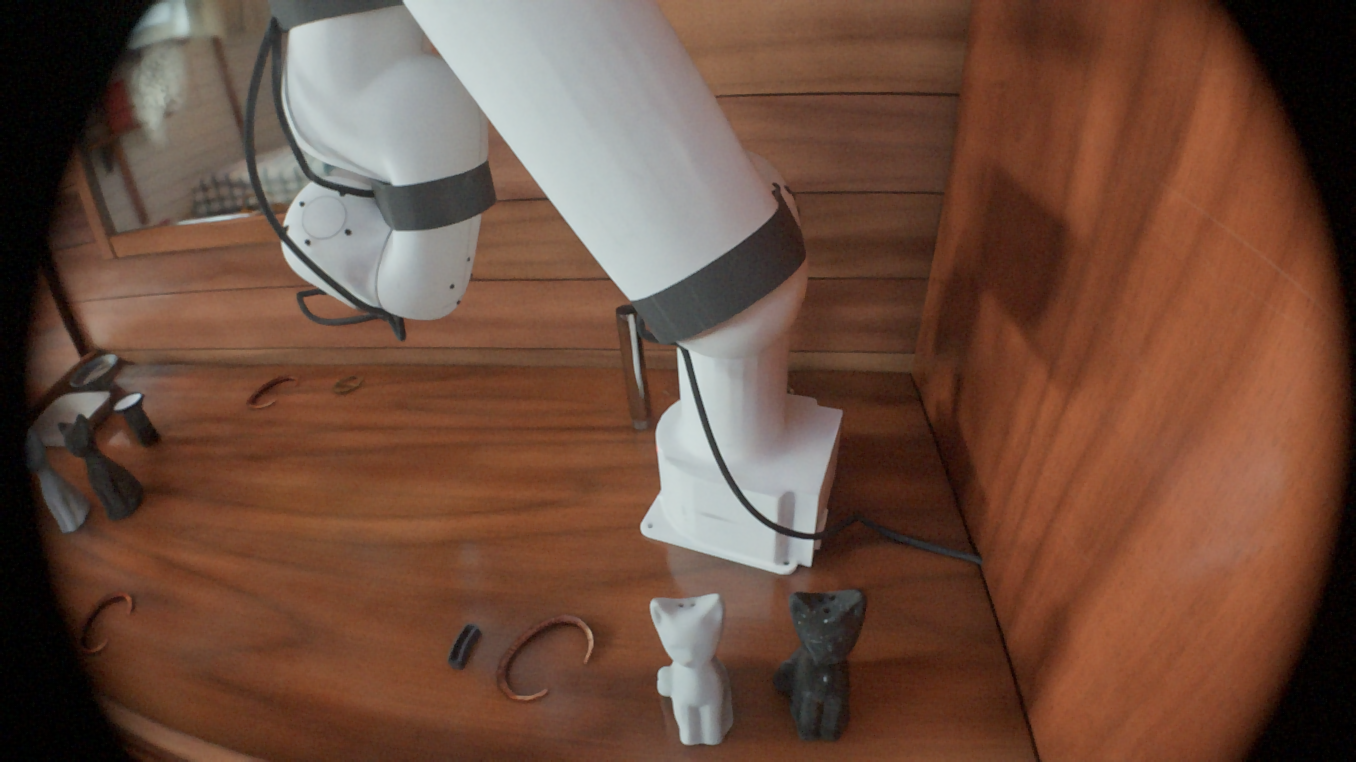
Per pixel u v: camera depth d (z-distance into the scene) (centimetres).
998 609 38.8
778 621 39.8
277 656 38.5
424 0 19.0
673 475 43.1
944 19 44.9
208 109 53.9
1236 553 17.8
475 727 34.5
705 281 23.7
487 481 53.2
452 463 55.6
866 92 49.1
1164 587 21.8
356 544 47.4
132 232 62.7
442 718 35.0
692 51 48.7
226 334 72.7
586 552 45.8
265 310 69.7
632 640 39.2
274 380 69.7
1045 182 33.0
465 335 68.6
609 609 41.3
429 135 30.9
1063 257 31.2
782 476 40.9
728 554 44.2
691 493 42.5
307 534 48.5
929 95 48.5
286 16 27.8
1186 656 19.9
